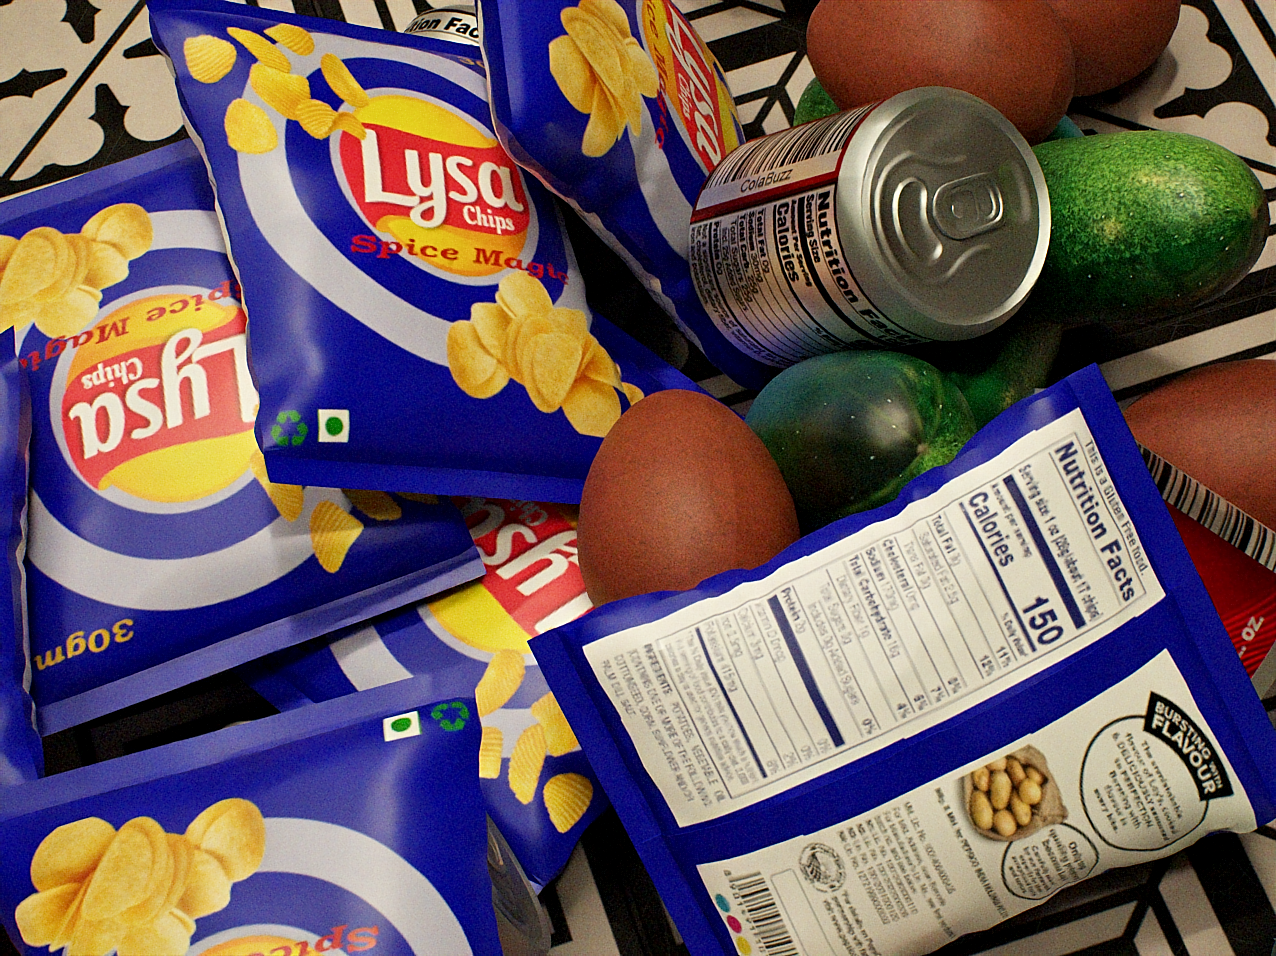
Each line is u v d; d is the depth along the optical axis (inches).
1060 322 33.79
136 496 32.40
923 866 30.30
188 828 28.60
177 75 32.92
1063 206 32.65
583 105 32.65
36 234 33.96
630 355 35.84
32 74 40.36
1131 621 30.07
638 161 33.48
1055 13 34.57
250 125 32.47
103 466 32.51
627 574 31.20
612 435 32.20
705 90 35.49
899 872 30.34
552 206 34.29
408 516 32.62
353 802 28.43
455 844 28.41
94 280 33.46
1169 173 31.97
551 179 32.75
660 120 33.82
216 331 33.06
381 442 31.38
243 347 32.99
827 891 30.49
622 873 33.03
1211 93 38.37
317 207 32.09
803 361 33.10
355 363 31.31
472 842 28.52
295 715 29.44
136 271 33.47
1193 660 30.40
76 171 39.34
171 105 39.83
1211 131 38.03
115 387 32.82
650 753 30.52
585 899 32.86
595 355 33.38
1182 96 38.38
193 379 32.83
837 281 31.73
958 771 30.05
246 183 32.21
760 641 30.04
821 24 34.81
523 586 33.04
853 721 29.95
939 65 33.83
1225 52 38.72
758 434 32.73
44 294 33.44
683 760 30.38
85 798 29.46
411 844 28.25
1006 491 29.75
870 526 30.15
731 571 30.46
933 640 29.79
